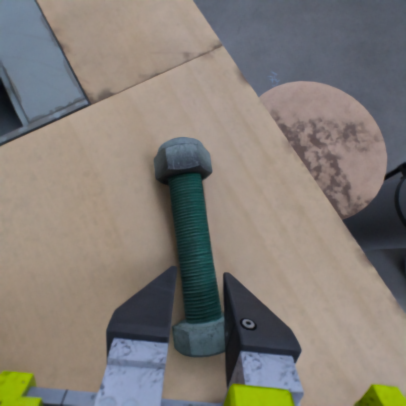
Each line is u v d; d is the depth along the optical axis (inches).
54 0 9.07
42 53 8.52
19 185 7.52
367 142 19.70
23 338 6.62
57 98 8.16
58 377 6.46
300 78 43.91
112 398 3.48
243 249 7.36
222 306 6.99
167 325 4.25
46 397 3.84
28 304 6.81
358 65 44.99
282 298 7.10
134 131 8.05
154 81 8.49
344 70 44.63
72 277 7.00
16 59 8.43
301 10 47.26
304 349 6.83
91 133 7.98
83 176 7.66
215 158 7.96
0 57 8.42
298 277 7.24
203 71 8.65
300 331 6.92
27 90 8.19
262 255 7.34
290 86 20.56
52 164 7.71
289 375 3.93
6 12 8.83
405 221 25.09
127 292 6.97
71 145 7.87
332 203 18.48
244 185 7.79
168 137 8.05
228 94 8.49
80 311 6.82
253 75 43.67
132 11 9.10
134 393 3.56
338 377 6.71
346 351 6.86
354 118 20.13
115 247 7.23
